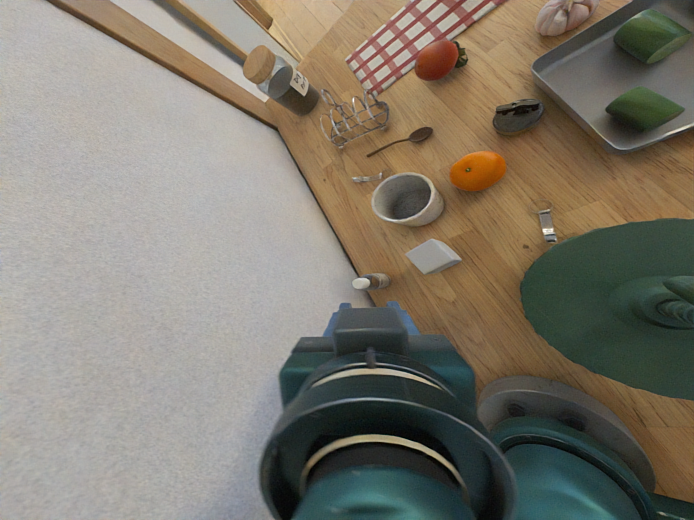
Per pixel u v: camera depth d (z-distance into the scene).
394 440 0.062
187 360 0.192
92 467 0.131
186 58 0.490
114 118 0.284
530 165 0.324
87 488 0.126
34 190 0.187
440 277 0.382
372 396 0.063
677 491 0.242
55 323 0.153
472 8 0.373
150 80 0.378
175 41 0.527
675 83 0.256
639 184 0.268
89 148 0.240
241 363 0.220
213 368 0.201
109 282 0.186
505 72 0.346
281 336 0.267
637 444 0.229
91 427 0.139
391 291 0.427
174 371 0.182
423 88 0.414
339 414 0.069
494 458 0.061
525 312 0.230
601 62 0.289
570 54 0.302
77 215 0.198
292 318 0.294
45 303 0.155
